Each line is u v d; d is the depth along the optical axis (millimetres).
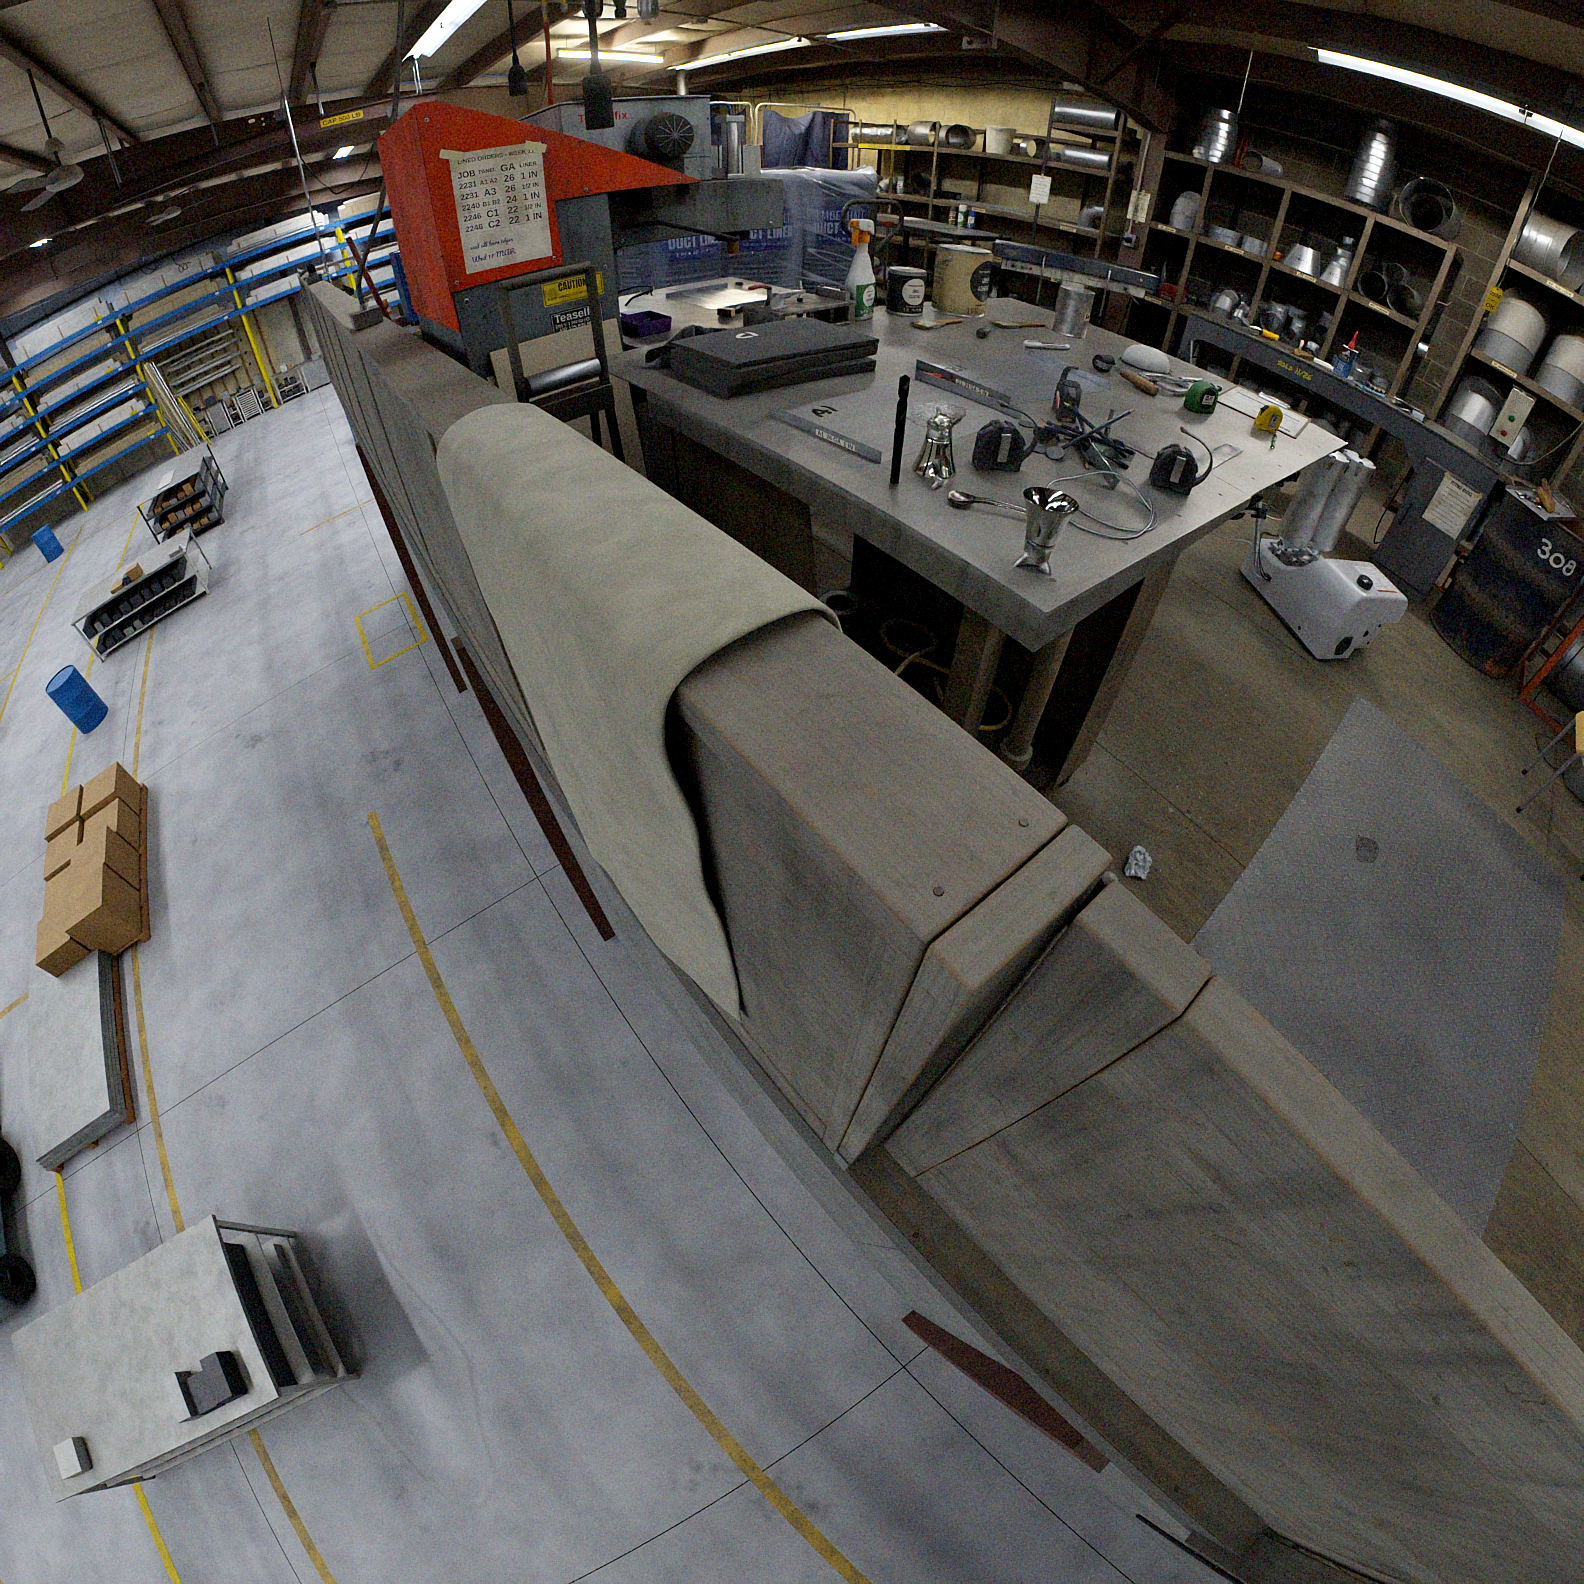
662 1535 2368
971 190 5122
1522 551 1923
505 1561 2115
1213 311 3740
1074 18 2167
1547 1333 182
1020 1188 704
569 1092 4148
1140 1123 432
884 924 401
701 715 477
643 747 566
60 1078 3247
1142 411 1144
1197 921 1550
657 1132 4025
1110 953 368
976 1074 629
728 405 1020
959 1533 2406
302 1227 3277
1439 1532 261
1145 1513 1611
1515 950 1439
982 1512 2488
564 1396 2884
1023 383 1173
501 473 692
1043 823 422
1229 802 1792
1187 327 2973
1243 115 2913
